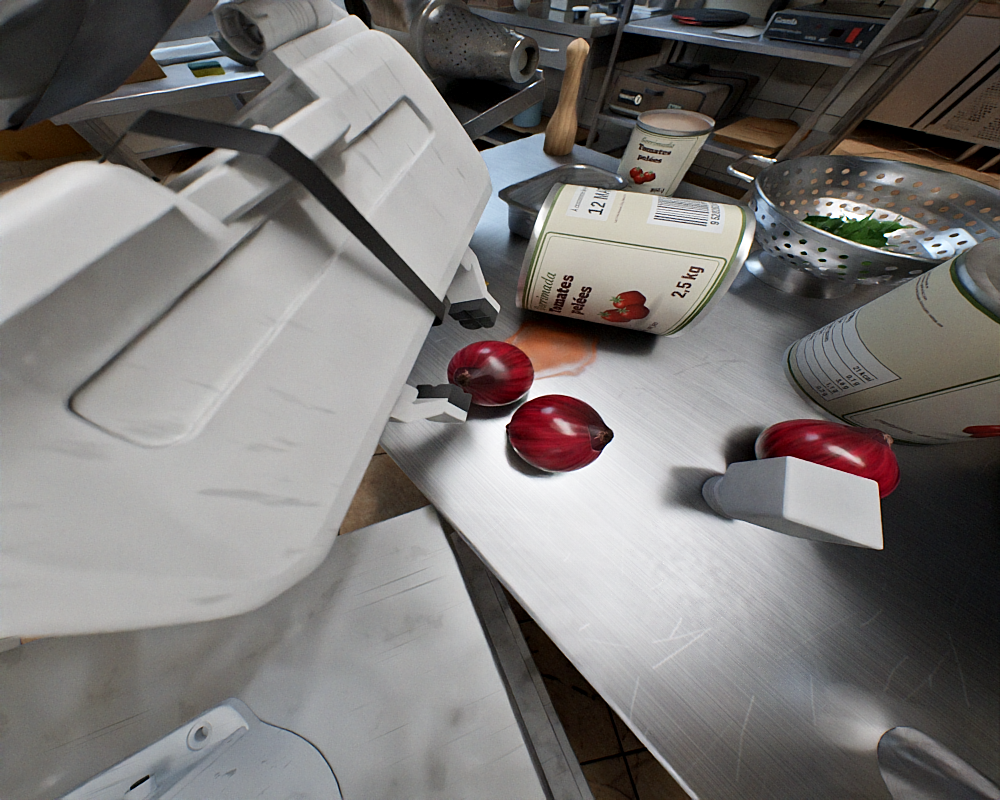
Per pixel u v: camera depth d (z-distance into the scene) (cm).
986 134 222.8
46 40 6.4
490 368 26.4
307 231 7.6
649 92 150.2
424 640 27.1
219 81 101.3
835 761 18.5
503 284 42.3
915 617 22.2
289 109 8.9
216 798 19.1
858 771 18.2
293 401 6.6
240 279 6.3
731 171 37.2
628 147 50.1
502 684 25.5
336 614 28.1
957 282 21.8
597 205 26.9
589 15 152.4
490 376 26.4
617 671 20.7
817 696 20.0
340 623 27.8
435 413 11.6
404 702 25.0
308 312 7.1
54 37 6.5
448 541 31.4
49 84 6.2
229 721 23.8
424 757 23.3
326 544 6.9
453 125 13.0
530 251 27.8
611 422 30.8
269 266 6.8
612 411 31.5
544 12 157.6
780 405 31.8
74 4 6.2
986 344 20.5
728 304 40.0
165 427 5.2
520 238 48.3
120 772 22.5
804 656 21.1
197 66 102.0
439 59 39.1
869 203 41.4
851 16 110.0
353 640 27.1
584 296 29.2
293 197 7.4
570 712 77.3
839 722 19.3
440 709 24.7
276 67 8.9
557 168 48.4
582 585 23.4
